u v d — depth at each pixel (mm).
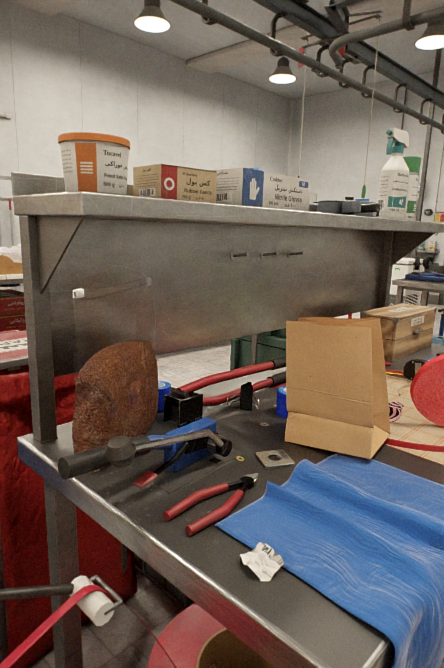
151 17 5504
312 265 1324
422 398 877
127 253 870
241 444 800
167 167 763
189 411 869
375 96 4192
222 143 8939
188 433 651
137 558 1723
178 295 980
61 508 813
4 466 1185
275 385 1103
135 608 1554
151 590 1633
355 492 619
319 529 570
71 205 607
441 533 541
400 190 1389
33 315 735
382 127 8898
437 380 863
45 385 770
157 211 678
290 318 1292
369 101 9000
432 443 825
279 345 2110
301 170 10252
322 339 749
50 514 821
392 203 1387
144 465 720
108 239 836
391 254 1621
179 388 868
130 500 626
